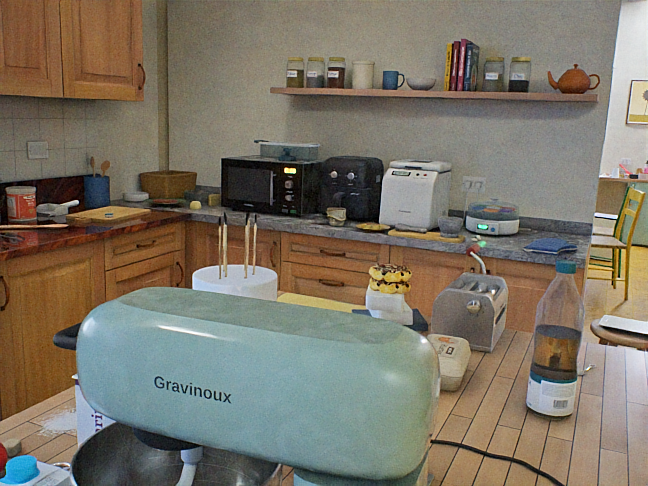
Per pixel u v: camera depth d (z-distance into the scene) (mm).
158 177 3669
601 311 4945
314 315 575
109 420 861
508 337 1578
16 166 2989
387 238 2859
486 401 1216
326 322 557
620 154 7988
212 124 3843
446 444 1050
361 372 492
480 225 2936
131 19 3120
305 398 502
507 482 947
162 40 3834
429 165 3017
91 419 870
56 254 2510
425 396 500
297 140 3625
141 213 3143
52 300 2520
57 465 938
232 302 604
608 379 1343
